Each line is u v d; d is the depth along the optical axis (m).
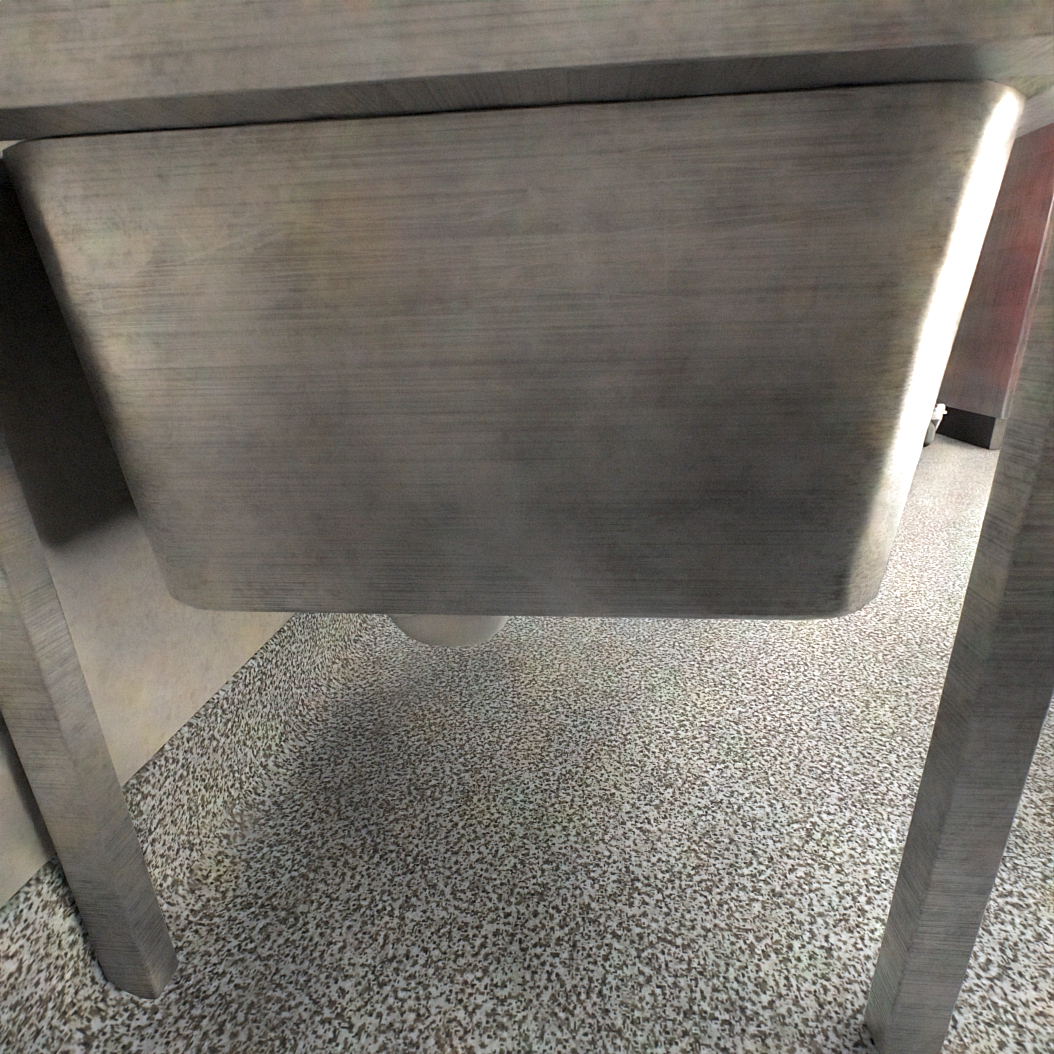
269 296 0.217
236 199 0.205
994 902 0.366
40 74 0.174
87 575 0.321
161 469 0.249
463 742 0.521
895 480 0.231
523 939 0.352
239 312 0.220
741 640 0.672
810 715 0.543
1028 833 0.414
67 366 0.308
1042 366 0.188
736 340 0.209
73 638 0.312
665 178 0.192
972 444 1.624
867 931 0.351
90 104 0.177
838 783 0.463
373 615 0.726
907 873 0.266
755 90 0.181
